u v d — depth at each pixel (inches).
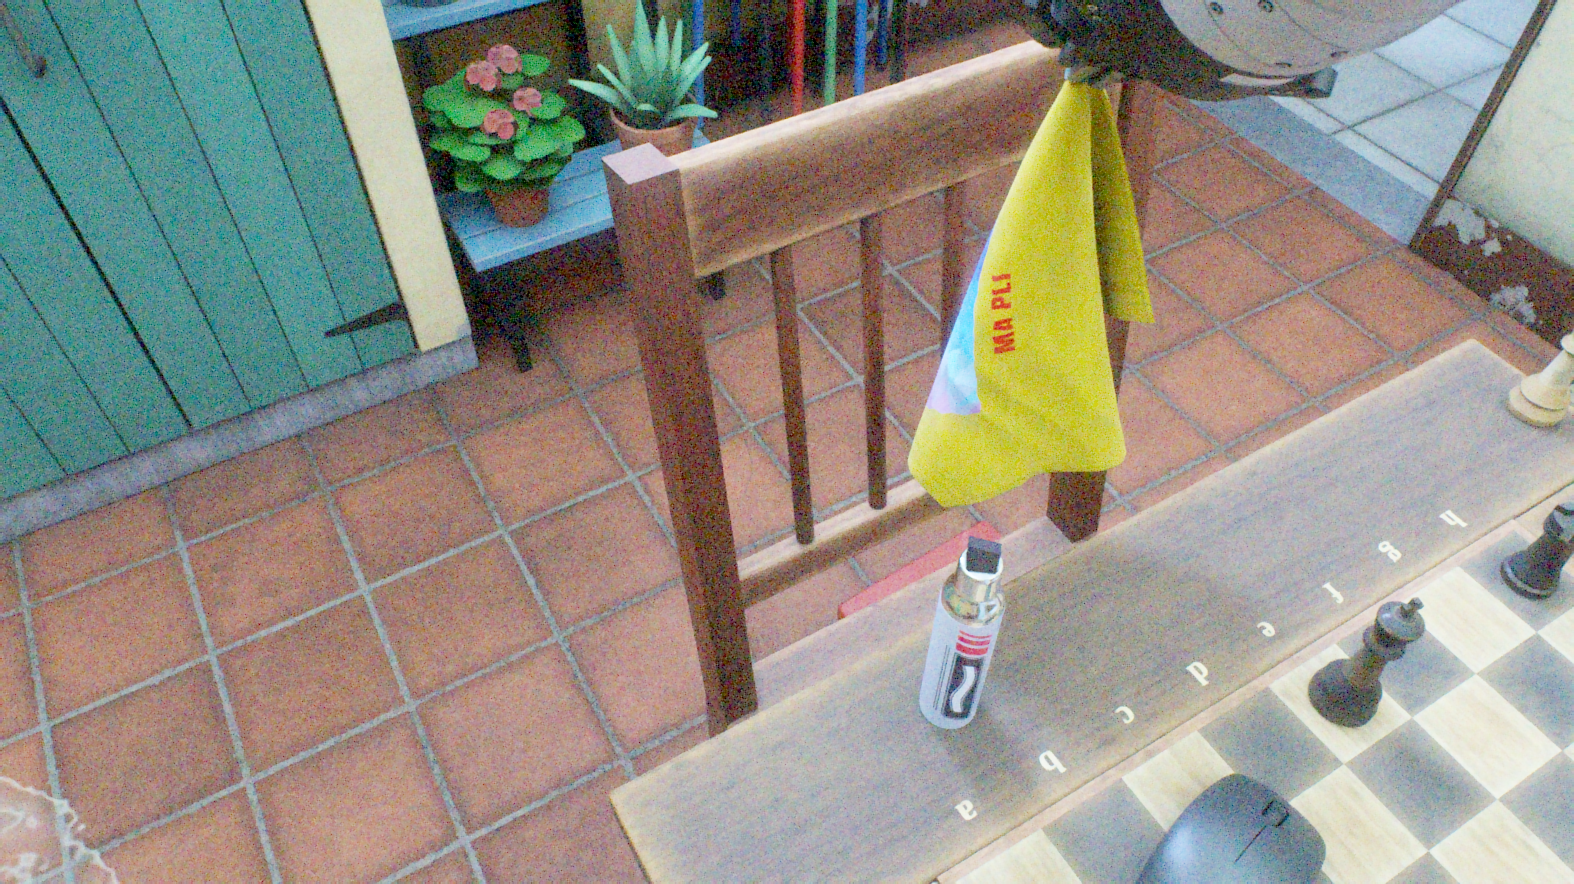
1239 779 21.61
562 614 59.02
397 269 62.47
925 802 21.89
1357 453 27.99
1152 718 23.13
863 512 33.65
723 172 24.21
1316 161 86.80
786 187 25.28
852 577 60.72
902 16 76.47
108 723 54.69
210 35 49.43
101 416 58.94
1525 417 28.59
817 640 36.97
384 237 60.77
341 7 51.60
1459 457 27.92
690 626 58.59
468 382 70.28
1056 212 19.12
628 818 21.64
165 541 61.97
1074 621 24.67
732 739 22.75
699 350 26.10
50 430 57.96
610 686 56.24
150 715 54.99
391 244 61.20
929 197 83.37
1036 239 19.47
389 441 66.97
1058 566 25.64
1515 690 23.62
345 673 56.61
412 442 66.93
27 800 52.09
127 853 50.48
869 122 25.47
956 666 21.08
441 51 76.93
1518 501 27.00
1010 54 26.83
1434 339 73.55
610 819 51.69
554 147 59.00
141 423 60.44
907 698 23.39
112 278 54.36
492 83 59.07
